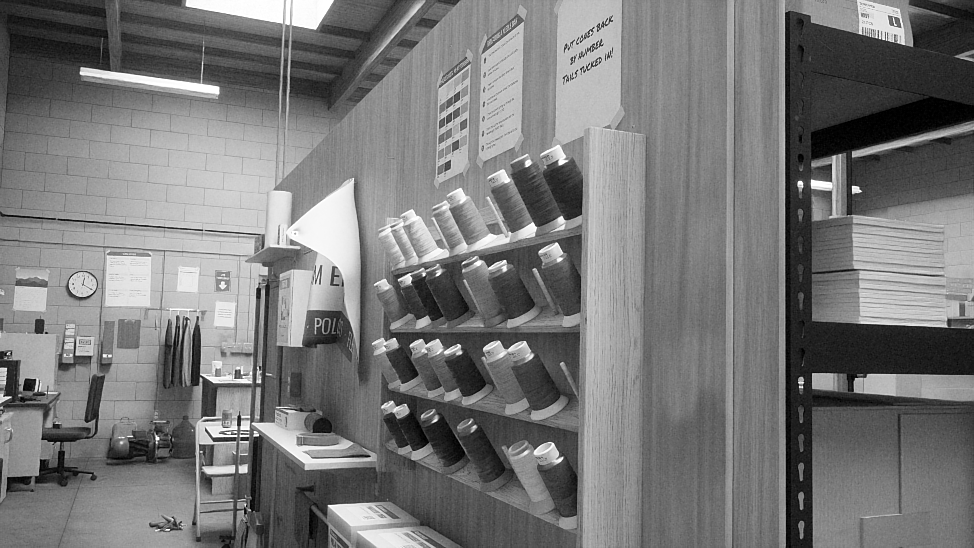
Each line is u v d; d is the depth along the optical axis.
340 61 9.147
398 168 2.379
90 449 8.668
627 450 1.170
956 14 7.302
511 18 1.693
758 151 1.067
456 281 1.902
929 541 1.230
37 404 6.805
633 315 1.187
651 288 1.184
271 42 8.457
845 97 1.406
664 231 1.162
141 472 7.841
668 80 1.173
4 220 8.466
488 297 1.476
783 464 1.056
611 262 1.177
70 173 8.741
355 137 2.881
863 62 1.165
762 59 1.079
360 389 2.637
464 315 1.665
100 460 8.505
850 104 1.445
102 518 5.867
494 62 1.761
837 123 1.568
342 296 2.912
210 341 9.220
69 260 8.690
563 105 1.460
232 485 6.891
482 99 1.813
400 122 2.386
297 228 2.503
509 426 1.597
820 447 1.160
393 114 2.457
